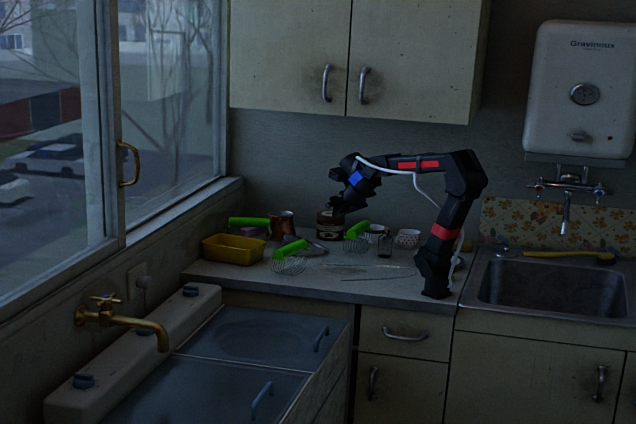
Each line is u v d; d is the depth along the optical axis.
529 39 2.465
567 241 2.633
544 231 2.639
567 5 2.412
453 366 2.311
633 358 2.186
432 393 2.353
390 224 2.751
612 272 2.526
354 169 2.338
